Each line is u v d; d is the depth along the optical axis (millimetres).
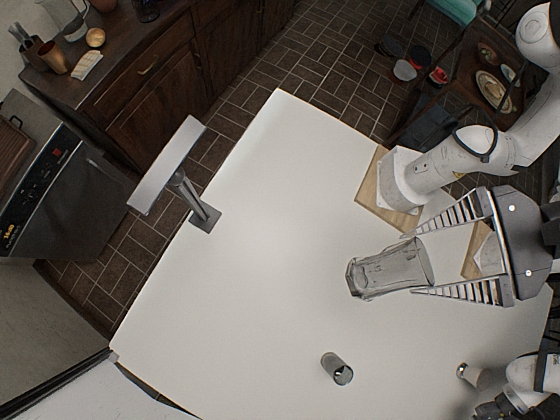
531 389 240
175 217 1470
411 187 447
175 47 877
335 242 533
